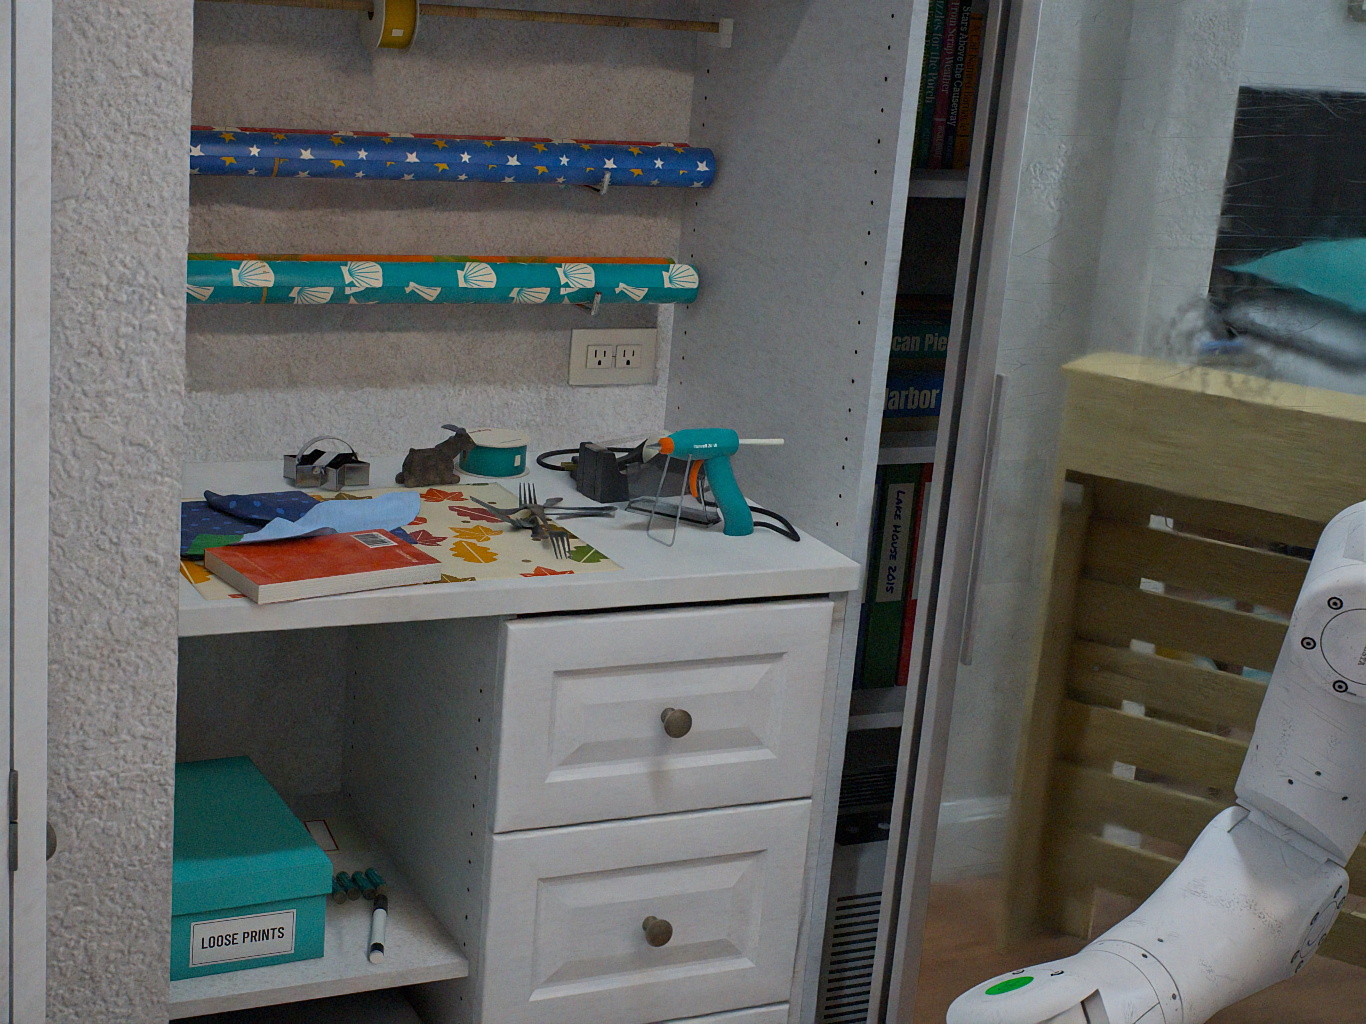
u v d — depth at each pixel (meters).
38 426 1.230
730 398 2.550
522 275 2.465
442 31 2.449
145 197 1.659
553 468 2.564
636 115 2.583
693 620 2.222
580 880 2.258
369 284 2.384
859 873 2.553
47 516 1.251
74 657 1.736
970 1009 1.227
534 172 2.434
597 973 2.300
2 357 1.191
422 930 2.321
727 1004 2.381
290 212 2.431
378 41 2.311
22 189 1.182
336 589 2.042
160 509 1.733
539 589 2.131
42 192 1.196
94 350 1.674
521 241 2.563
